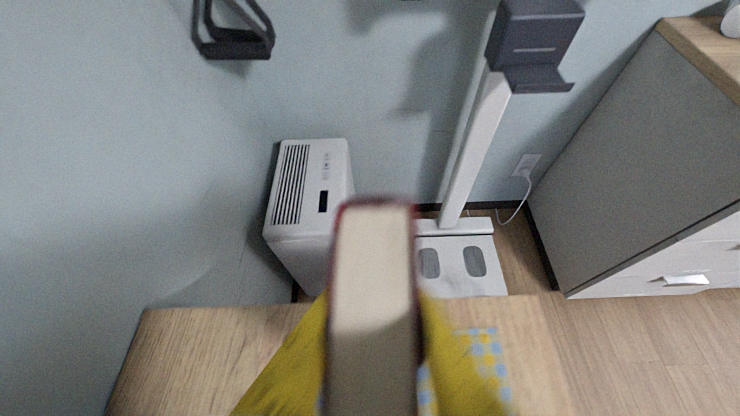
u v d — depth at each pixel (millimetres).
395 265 127
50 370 283
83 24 327
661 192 666
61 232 297
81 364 312
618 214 787
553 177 1069
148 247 409
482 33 671
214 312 390
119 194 366
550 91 485
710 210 569
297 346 99
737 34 591
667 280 834
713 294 1105
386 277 126
